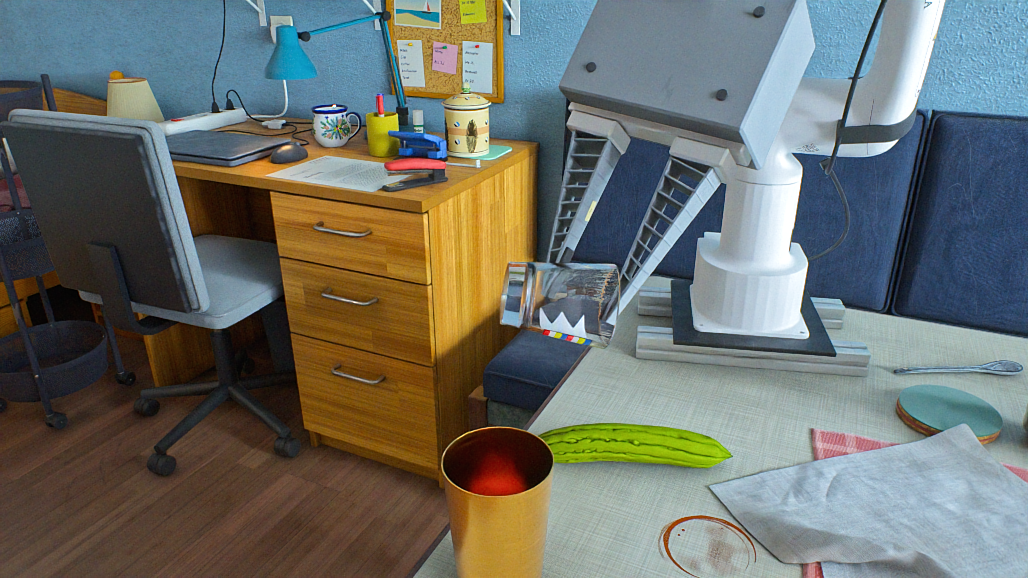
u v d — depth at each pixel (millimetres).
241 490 1749
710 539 583
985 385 797
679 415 745
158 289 1553
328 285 1643
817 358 814
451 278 1605
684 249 1721
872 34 629
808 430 720
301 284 1679
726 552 569
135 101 2317
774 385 798
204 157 1710
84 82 2620
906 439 706
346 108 1847
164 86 2454
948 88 1493
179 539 1597
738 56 378
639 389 791
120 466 1833
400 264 1529
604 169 429
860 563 555
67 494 1734
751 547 574
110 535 1608
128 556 1550
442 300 1585
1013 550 567
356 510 1685
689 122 388
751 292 810
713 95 379
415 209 1449
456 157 1769
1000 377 813
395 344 1622
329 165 1694
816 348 801
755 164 406
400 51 2004
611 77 412
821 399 772
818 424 730
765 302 812
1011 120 1390
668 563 559
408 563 1534
